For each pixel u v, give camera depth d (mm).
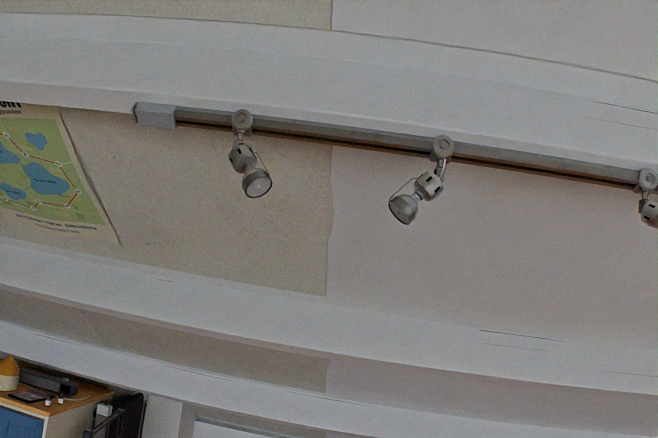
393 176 1151
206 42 967
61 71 915
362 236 1341
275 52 959
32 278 1697
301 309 1654
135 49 970
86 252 1696
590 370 1509
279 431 2980
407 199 776
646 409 1926
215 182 1279
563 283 1345
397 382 2058
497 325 1585
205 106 869
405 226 1278
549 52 842
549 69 875
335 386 2211
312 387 2272
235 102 850
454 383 1976
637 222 1113
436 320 1623
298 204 1287
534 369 1515
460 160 827
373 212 1259
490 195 1140
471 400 2090
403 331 1606
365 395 2236
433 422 2271
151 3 908
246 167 814
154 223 1474
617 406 1938
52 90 899
